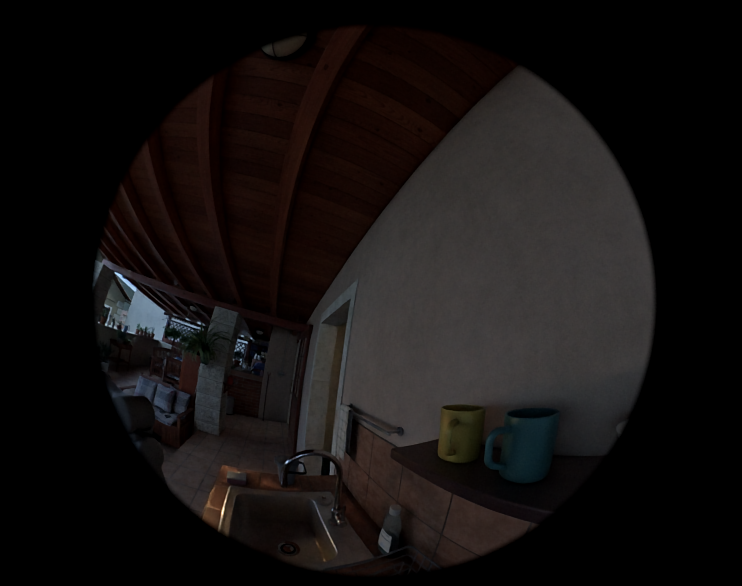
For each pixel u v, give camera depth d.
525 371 0.264
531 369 0.255
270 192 1.073
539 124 0.248
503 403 0.280
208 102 0.340
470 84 0.415
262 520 0.339
